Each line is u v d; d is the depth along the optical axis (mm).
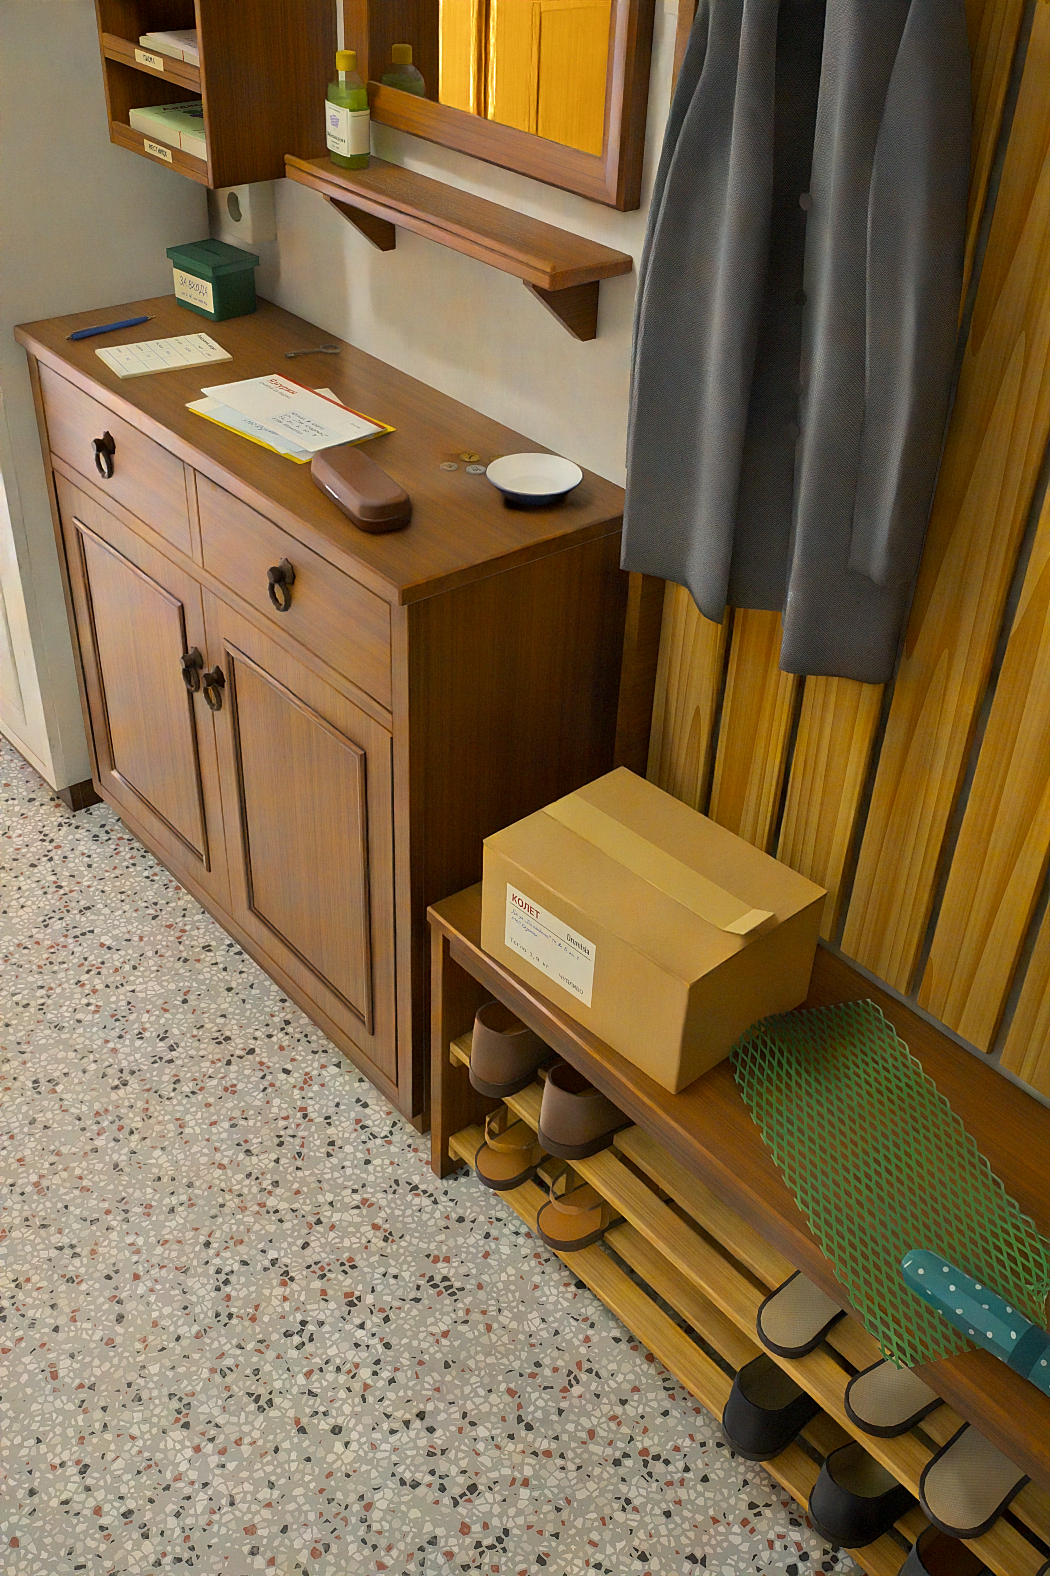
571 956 1578
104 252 2163
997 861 1468
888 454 1317
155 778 2312
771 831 1717
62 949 2346
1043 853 1421
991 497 1329
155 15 1987
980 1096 1551
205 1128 2071
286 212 2107
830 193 1263
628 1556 1620
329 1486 1671
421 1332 1829
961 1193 1448
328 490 1681
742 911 1536
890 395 1291
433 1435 1723
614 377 1702
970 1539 1395
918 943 1594
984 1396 1280
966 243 1262
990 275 1255
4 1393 1747
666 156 1365
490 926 1673
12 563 2324
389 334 2016
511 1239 1942
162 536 1986
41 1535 1617
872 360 1283
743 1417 1605
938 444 1314
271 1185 1997
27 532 2294
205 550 1895
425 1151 2052
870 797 1618
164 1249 1912
